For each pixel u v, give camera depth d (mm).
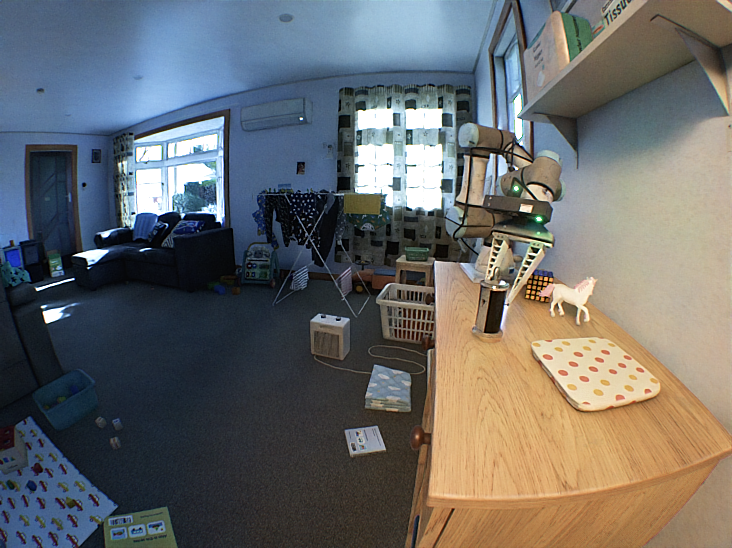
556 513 180
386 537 666
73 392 1026
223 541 597
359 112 2855
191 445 994
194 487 788
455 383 353
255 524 687
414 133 2777
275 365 1697
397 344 1987
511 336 471
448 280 818
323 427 1203
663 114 302
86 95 2197
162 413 1149
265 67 2582
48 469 575
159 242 3688
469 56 2200
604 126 530
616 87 398
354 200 2354
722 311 190
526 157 646
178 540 552
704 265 238
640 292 415
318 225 2576
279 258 3587
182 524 618
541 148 1006
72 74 1632
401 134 2845
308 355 1832
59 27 932
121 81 2177
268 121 3052
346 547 631
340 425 1219
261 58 2358
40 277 2833
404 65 2580
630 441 189
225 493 793
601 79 392
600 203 591
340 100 2885
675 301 305
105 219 4353
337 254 3309
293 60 2470
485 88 2063
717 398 161
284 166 3314
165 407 1196
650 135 357
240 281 3157
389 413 1301
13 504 317
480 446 242
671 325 308
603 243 578
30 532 271
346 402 1385
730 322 170
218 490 800
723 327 183
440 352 434
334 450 1066
